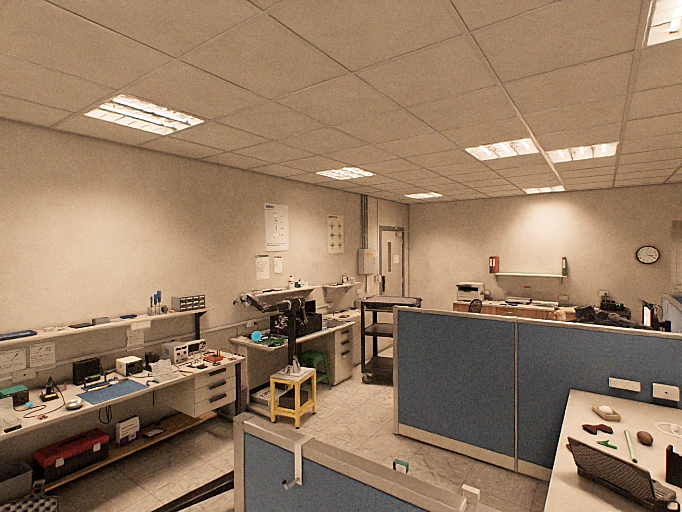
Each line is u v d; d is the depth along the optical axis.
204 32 1.533
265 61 1.774
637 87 2.108
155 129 2.794
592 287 5.939
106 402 2.421
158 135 2.924
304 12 1.407
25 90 2.088
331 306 5.506
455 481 2.722
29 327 2.642
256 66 1.822
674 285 7.254
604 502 1.442
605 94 2.200
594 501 1.447
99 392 2.572
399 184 5.308
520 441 2.778
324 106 2.344
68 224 2.827
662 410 2.236
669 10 1.555
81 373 2.713
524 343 2.743
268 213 4.509
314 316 4.304
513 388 2.796
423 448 3.165
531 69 1.879
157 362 3.004
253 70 1.863
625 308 5.703
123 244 3.150
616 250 5.748
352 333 4.876
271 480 1.092
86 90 2.090
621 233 5.707
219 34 1.548
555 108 2.406
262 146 3.258
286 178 4.753
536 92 2.159
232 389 3.282
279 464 1.070
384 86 2.057
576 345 2.554
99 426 3.014
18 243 2.588
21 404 2.394
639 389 2.337
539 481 2.718
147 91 2.105
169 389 3.208
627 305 5.688
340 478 0.943
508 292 6.669
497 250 6.759
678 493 1.494
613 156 3.745
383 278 6.865
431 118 2.579
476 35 1.571
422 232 7.597
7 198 2.539
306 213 5.091
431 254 7.496
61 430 2.804
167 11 1.397
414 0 1.344
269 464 1.095
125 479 2.781
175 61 1.761
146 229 3.307
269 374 4.548
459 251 7.163
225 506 2.479
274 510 1.087
